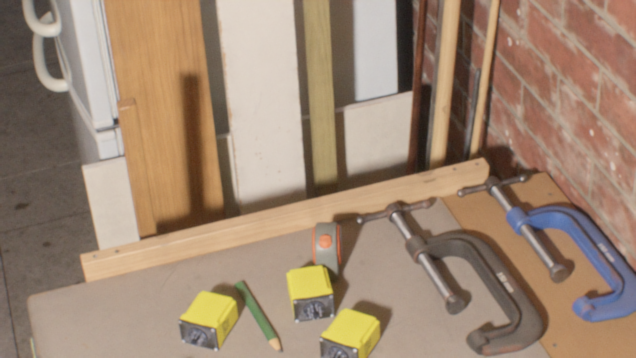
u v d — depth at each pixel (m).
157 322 1.562
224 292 1.604
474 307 1.552
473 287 1.584
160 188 1.954
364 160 2.139
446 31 1.836
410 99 2.087
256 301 1.586
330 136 2.008
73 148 3.616
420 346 1.499
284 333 1.533
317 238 1.587
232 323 1.538
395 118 2.102
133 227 2.061
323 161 2.035
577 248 1.637
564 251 1.634
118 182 1.992
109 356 1.513
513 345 1.463
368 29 2.067
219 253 1.673
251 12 1.814
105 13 1.737
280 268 1.639
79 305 1.597
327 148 2.021
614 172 1.575
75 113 2.177
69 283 3.097
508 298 1.522
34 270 3.148
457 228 1.688
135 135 1.580
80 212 3.348
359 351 1.453
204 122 1.905
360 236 1.686
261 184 2.017
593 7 1.527
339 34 2.055
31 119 3.767
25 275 3.132
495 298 1.554
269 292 1.599
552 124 1.735
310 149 2.083
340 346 1.457
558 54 1.657
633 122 1.489
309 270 1.571
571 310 1.536
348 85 2.120
